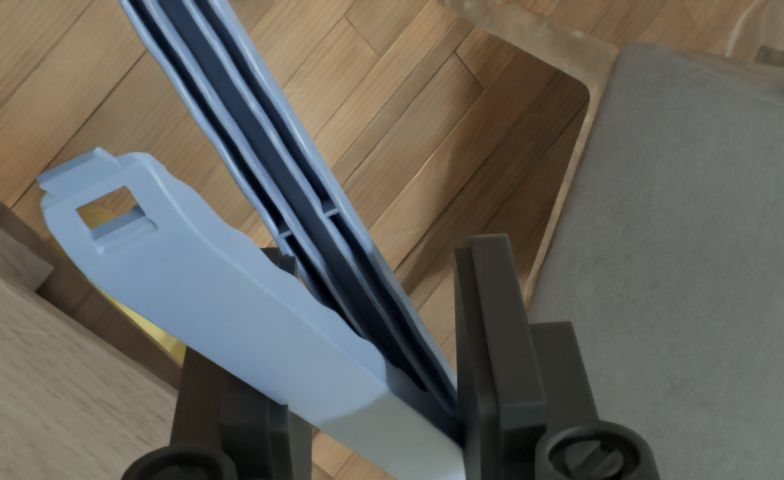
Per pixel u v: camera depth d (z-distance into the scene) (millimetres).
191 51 164
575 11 1754
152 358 1064
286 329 131
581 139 1426
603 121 1380
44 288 1182
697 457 1279
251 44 164
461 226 1789
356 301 188
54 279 1181
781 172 1221
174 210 109
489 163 1772
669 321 1307
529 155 1814
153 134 1437
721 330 1263
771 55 2008
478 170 1765
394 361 194
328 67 1544
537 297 1441
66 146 1379
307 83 1535
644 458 138
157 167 108
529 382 146
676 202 1306
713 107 1278
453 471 186
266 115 168
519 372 148
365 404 154
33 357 476
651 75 1336
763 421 1228
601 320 1370
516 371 148
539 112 1791
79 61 1349
